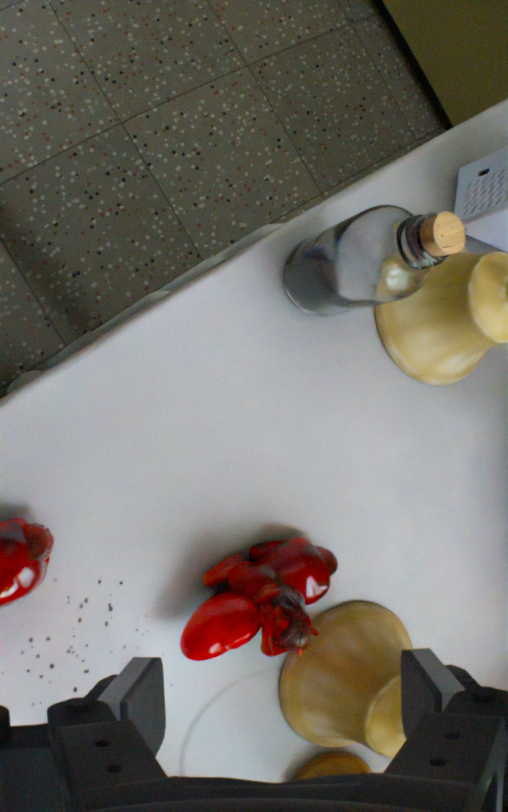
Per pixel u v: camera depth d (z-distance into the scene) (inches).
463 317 11.34
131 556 10.89
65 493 10.48
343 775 3.32
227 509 11.55
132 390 10.90
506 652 14.22
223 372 11.51
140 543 10.95
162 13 44.39
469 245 13.64
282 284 11.94
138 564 10.94
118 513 10.81
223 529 11.52
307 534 12.16
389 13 50.92
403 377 12.96
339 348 12.39
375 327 12.70
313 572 10.85
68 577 10.49
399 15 48.01
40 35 41.11
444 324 11.79
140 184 43.99
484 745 2.96
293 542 11.39
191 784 3.30
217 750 11.49
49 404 10.38
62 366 10.50
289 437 12.00
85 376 10.60
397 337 12.50
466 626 13.71
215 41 45.98
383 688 10.46
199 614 10.42
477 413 13.72
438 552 13.35
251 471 11.72
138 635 10.93
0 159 40.39
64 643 10.45
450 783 2.44
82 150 42.43
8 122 40.51
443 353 12.34
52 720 4.11
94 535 10.66
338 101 49.97
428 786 2.43
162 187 44.58
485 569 13.88
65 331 42.18
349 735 10.97
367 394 12.64
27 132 41.01
